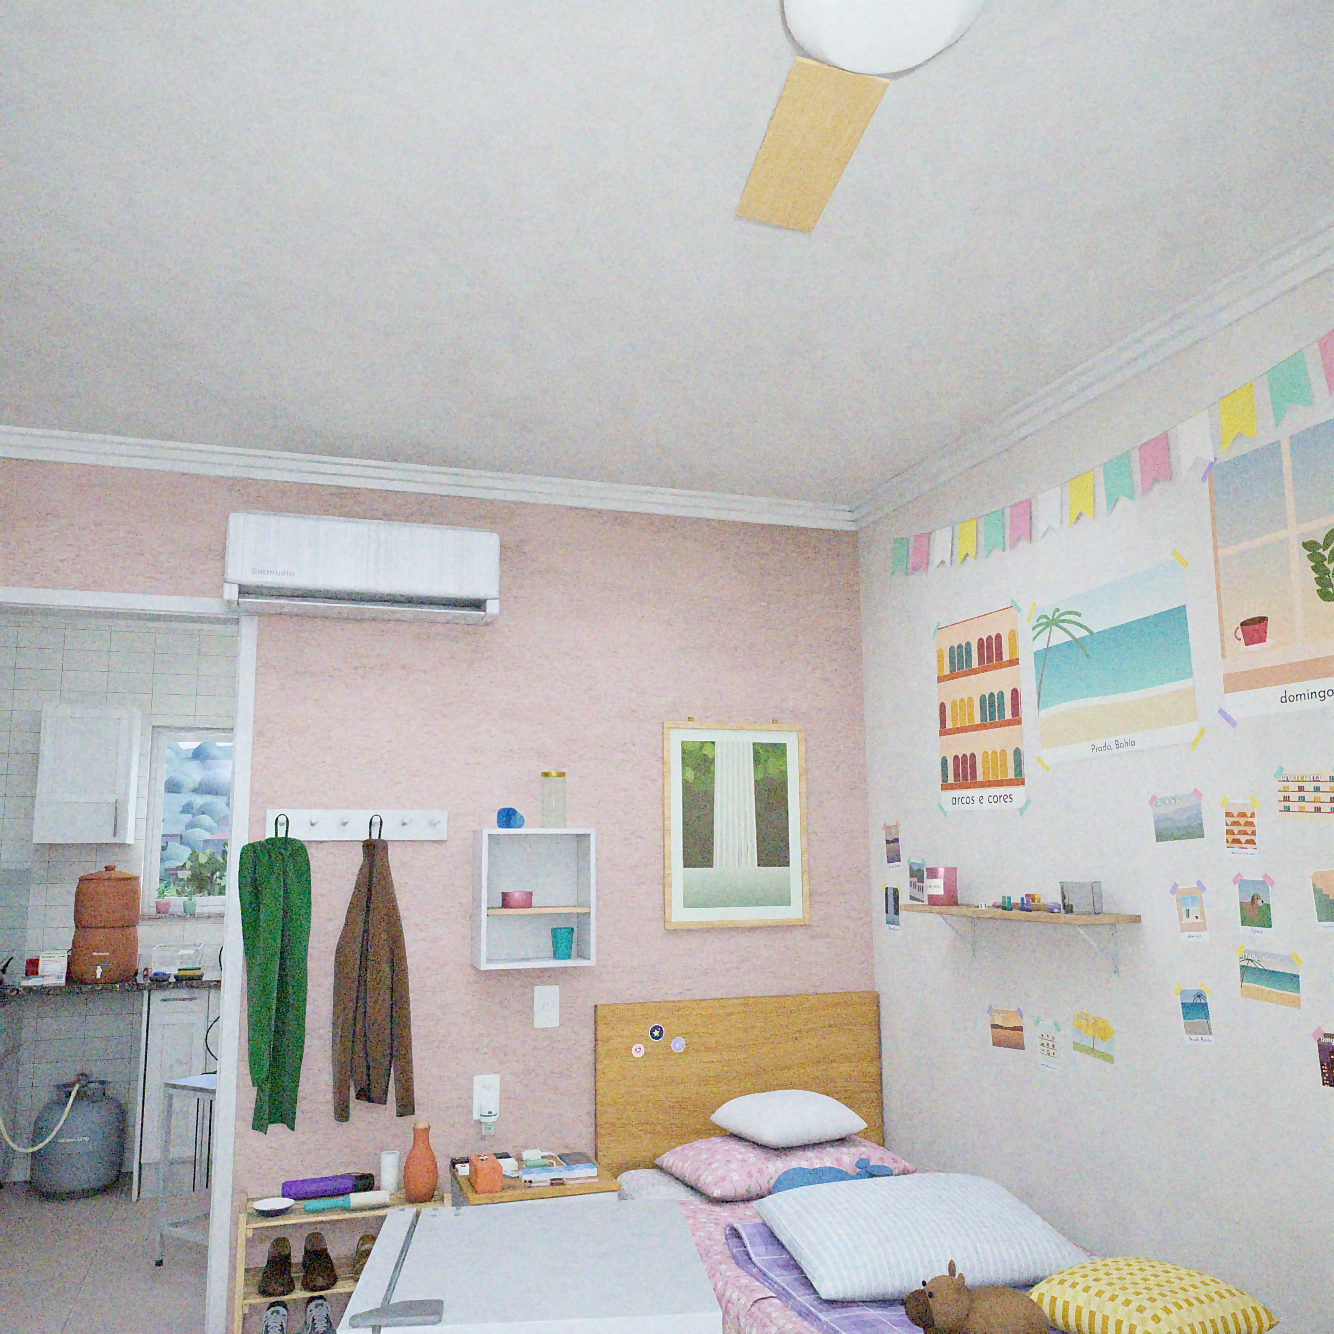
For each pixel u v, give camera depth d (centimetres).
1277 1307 233.2
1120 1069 278.3
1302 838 232.1
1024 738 319.0
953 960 347.3
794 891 386.2
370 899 336.4
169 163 205.3
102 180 210.3
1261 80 185.9
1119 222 227.4
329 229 227.3
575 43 176.1
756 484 385.2
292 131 196.7
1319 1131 225.7
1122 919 272.1
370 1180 325.8
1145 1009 271.3
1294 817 234.0
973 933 337.7
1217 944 251.7
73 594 331.1
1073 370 295.5
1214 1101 250.7
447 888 352.2
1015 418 322.3
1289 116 195.1
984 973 332.2
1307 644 232.7
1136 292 255.8
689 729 383.3
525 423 329.4
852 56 129.6
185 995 504.4
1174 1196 260.4
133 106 189.8
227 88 185.6
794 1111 329.9
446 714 360.1
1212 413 259.2
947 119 195.1
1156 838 270.1
